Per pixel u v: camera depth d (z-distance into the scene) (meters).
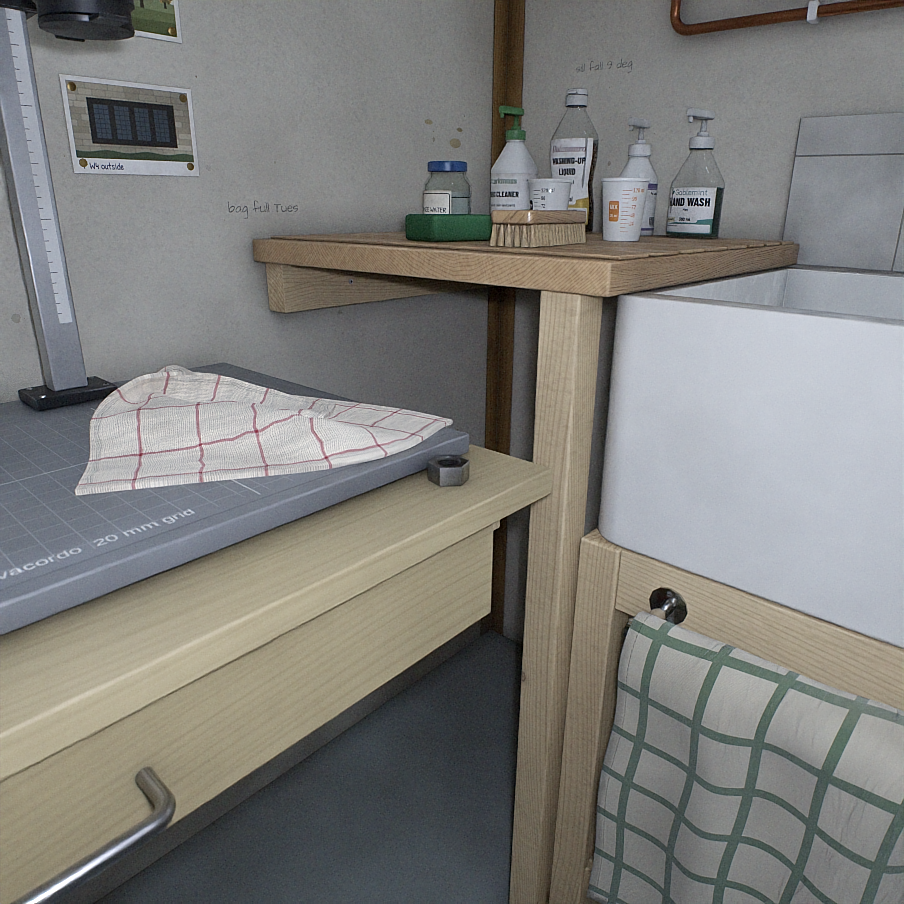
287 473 0.492
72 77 0.692
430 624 0.507
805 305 0.891
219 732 0.377
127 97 0.738
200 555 0.409
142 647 0.334
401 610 0.476
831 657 0.544
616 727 0.616
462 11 1.081
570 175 1.031
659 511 0.620
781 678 0.508
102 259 0.762
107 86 0.720
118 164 0.748
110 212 0.756
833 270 0.883
